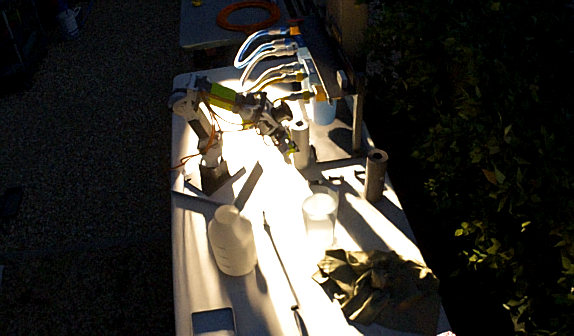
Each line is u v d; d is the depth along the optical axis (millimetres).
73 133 3034
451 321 1664
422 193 1632
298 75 1568
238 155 1682
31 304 2085
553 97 1220
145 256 2302
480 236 1216
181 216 1516
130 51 3763
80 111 3204
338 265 1340
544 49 1325
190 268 1373
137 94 3304
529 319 1207
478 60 1146
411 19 1389
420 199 1935
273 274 1351
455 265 1736
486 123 1160
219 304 1285
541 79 1137
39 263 2270
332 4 2192
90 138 2980
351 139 1726
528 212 1175
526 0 1245
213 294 1308
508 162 1050
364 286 1293
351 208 1512
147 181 2671
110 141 2947
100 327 2010
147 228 2430
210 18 2497
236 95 1403
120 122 3078
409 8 1435
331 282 1321
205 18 2502
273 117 1423
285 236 1446
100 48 3861
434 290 1273
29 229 2436
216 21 2466
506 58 1365
